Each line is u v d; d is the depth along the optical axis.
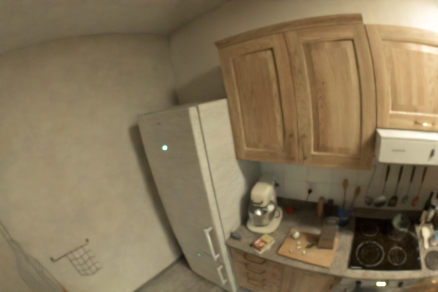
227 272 1.221
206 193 0.993
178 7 1.107
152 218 1.660
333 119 0.735
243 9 1.105
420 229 0.530
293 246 0.947
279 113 0.911
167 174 1.194
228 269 1.217
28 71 0.670
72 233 0.993
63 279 0.791
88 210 1.144
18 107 0.652
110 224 1.295
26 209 0.687
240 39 0.878
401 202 0.761
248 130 1.061
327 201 1.102
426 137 0.361
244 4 1.081
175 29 1.573
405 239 0.561
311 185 1.247
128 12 0.953
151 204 1.657
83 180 1.130
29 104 0.731
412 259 0.395
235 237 1.133
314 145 0.843
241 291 1.394
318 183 1.210
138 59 1.454
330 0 0.711
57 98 0.922
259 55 0.862
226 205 1.135
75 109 1.058
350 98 0.648
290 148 0.882
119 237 1.351
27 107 0.719
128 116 1.446
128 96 1.427
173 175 1.148
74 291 0.833
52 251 0.797
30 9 0.319
